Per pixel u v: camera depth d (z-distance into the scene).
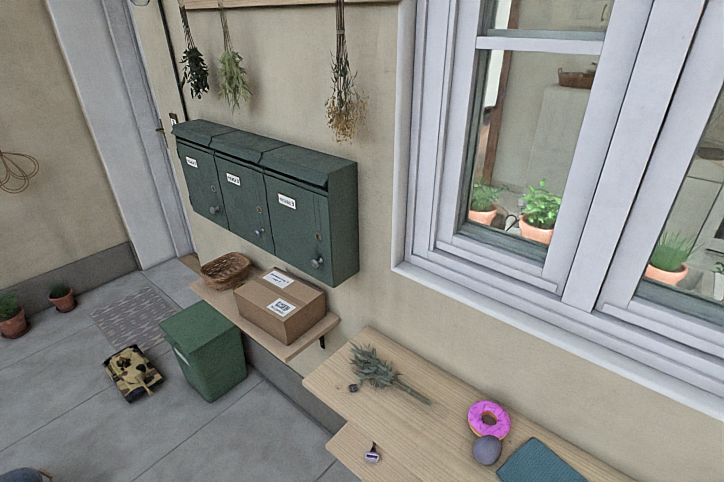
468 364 1.065
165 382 2.122
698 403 0.712
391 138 0.930
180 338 1.842
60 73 2.315
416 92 0.890
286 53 1.048
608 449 0.875
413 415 1.010
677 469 0.783
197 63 1.234
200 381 1.905
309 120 1.094
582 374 0.843
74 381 2.128
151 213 2.958
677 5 0.561
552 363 0.883
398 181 0.980
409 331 1.176
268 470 1.705
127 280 2.948
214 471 1.702
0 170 2.246
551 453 0.903
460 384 1.093
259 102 1.212
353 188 1.058
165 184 2.920
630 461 0.849
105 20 2.345
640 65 0.618
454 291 1.013
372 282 1.199
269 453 1.773
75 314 2.614
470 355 1.046
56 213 2.536
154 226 3.009
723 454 0.710
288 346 1.279
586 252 0.795
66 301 2.601
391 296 1.166
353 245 1.146
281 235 1.212
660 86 0.612
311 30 0.959
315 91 1.033
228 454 1.769
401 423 0.991
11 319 2.349
